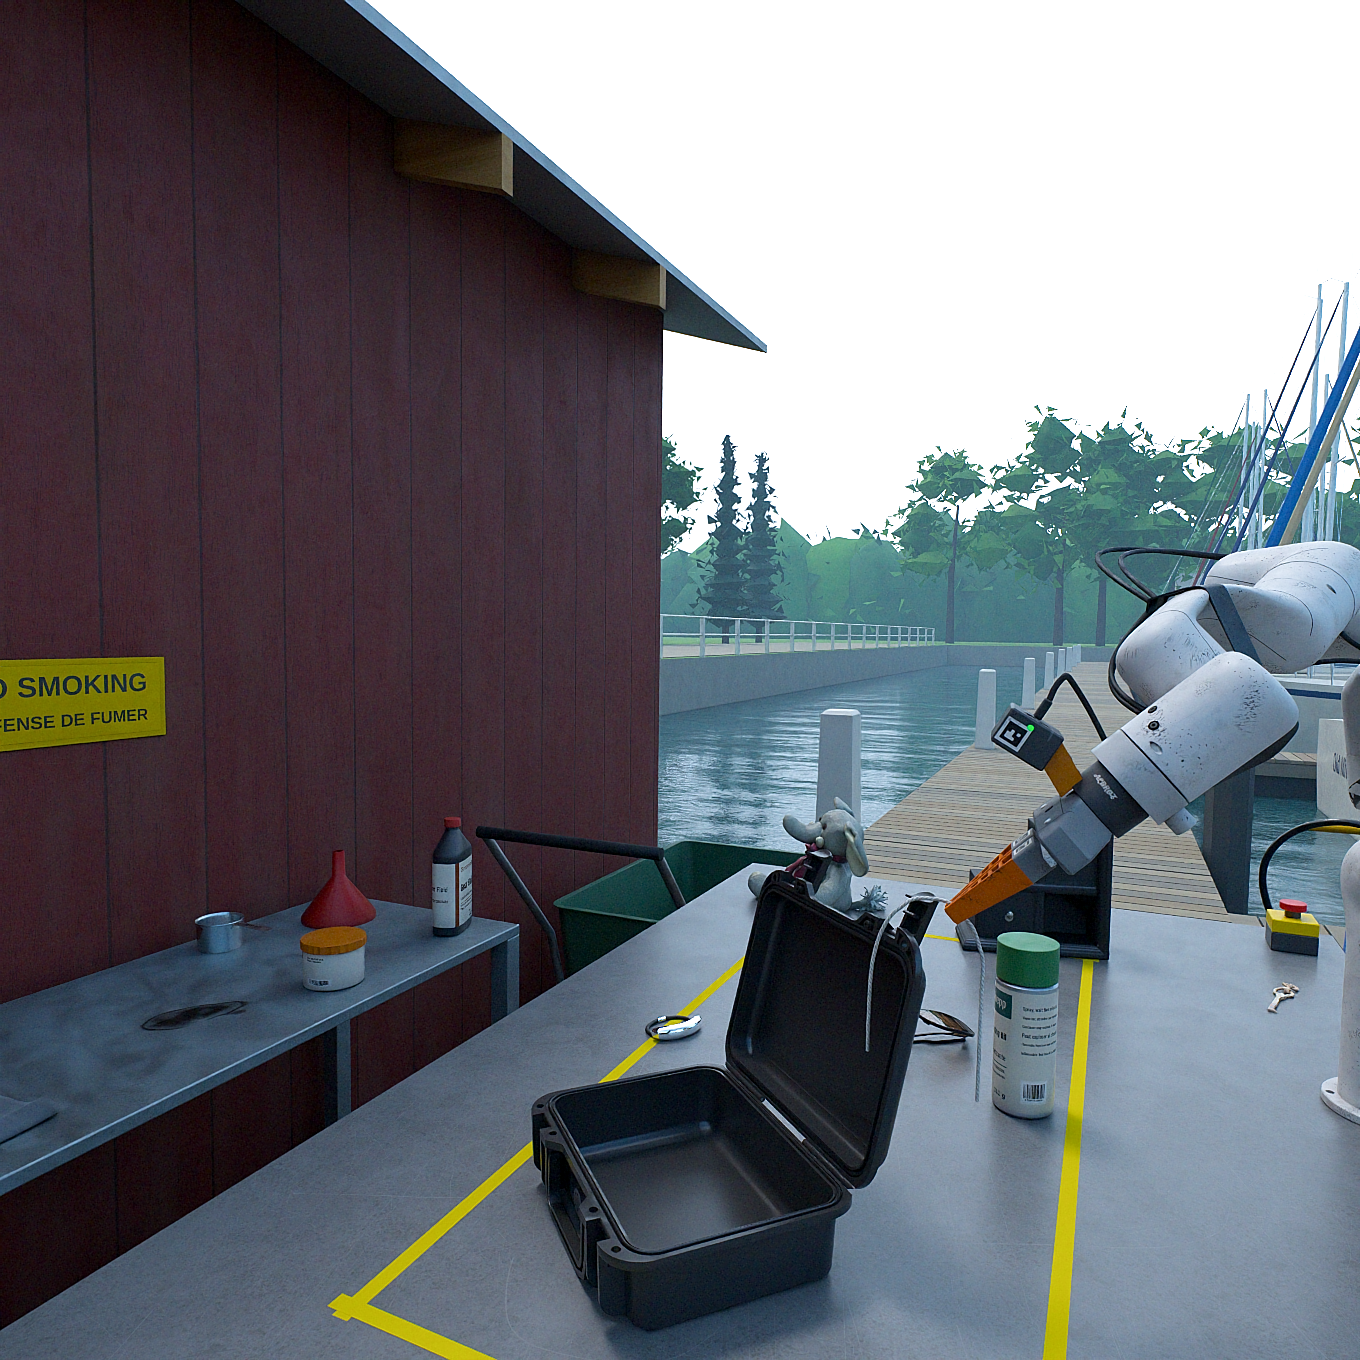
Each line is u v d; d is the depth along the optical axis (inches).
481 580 97.66
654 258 105.42
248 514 70.99
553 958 94.19
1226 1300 29.18
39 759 57.70
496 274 98.02
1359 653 38.06
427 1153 36.75
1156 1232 32.47
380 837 85.37
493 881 101.63
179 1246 31.06
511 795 104.12
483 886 100.01
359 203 80.09
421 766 90.15
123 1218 63.90
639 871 115.81
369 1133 38.15
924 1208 33.66
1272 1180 35.68
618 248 105.51
